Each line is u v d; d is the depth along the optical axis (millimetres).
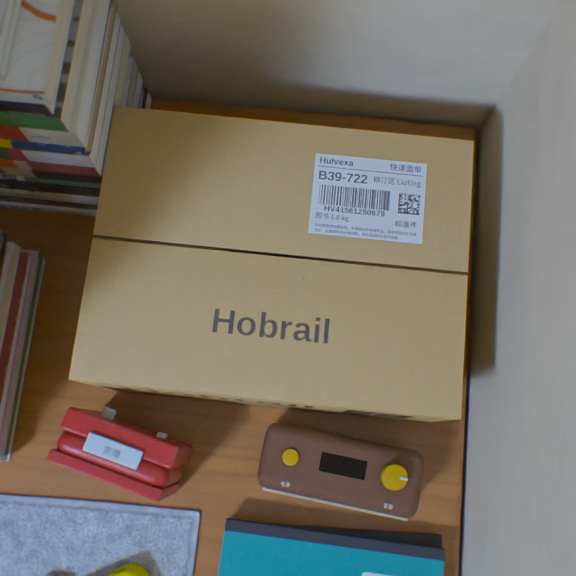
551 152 541
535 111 590
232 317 577
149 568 657
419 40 625
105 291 580
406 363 570
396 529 671
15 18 467
